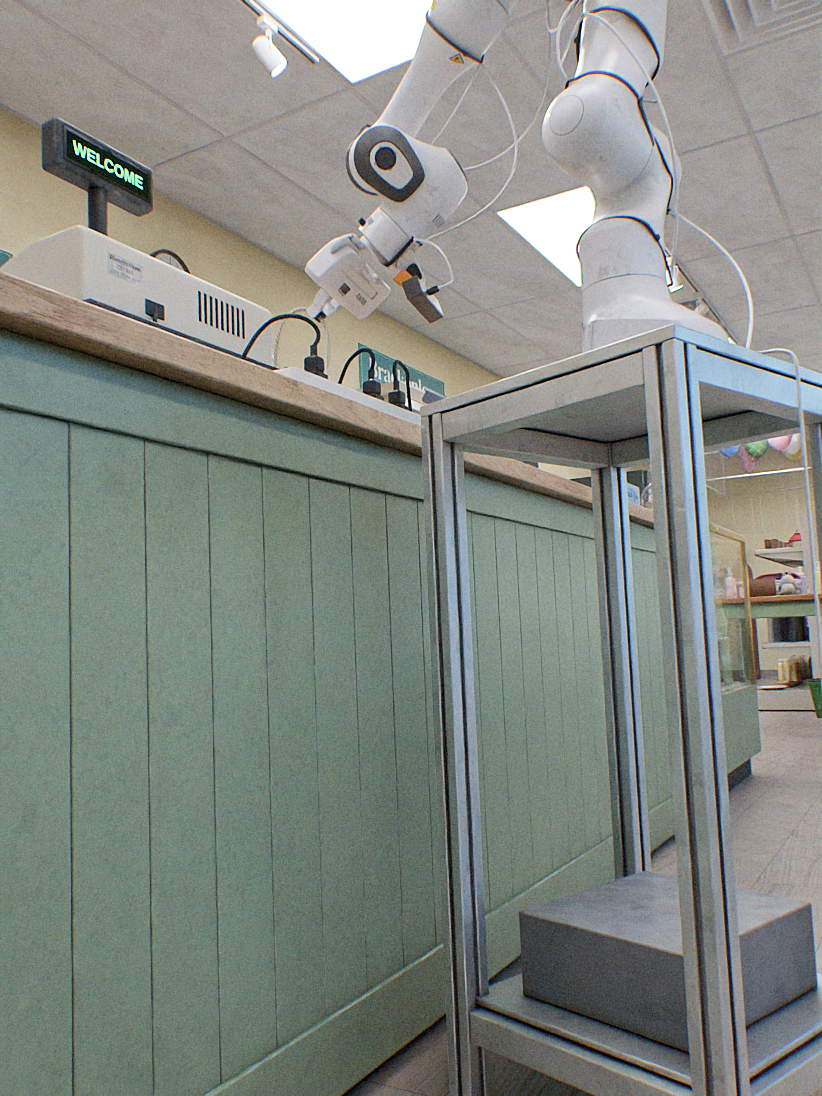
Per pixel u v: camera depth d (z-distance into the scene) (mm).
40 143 3630
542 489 1852
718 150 4015
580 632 2059
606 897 1197
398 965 1303
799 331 6535
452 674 1165
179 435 1000
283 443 1159
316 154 3914
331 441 1253
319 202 4336
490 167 4081
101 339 872
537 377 1070
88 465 899
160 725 952
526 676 1778
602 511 1438
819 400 1135
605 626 1422
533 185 4260
